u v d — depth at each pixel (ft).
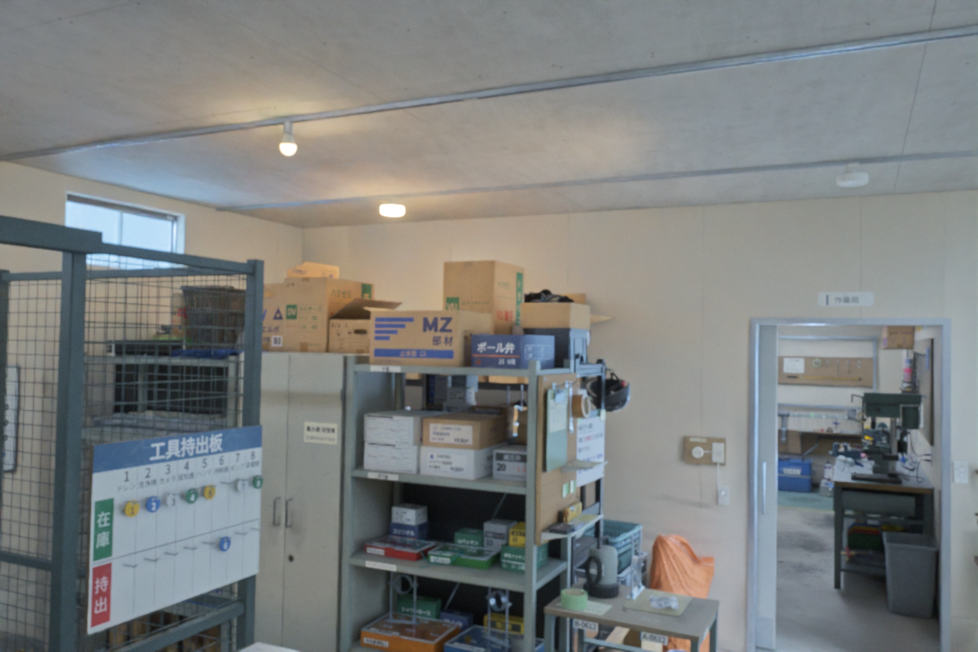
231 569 7.417
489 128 11.053
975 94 9.220
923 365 21.796
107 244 6.263
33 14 7.446
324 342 13.580
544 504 10.191
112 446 6.226
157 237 17.045
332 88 9.448
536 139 11.590
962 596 14.324
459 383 13.404
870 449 20.320
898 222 14.982
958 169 12.950
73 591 5.977
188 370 14.841
